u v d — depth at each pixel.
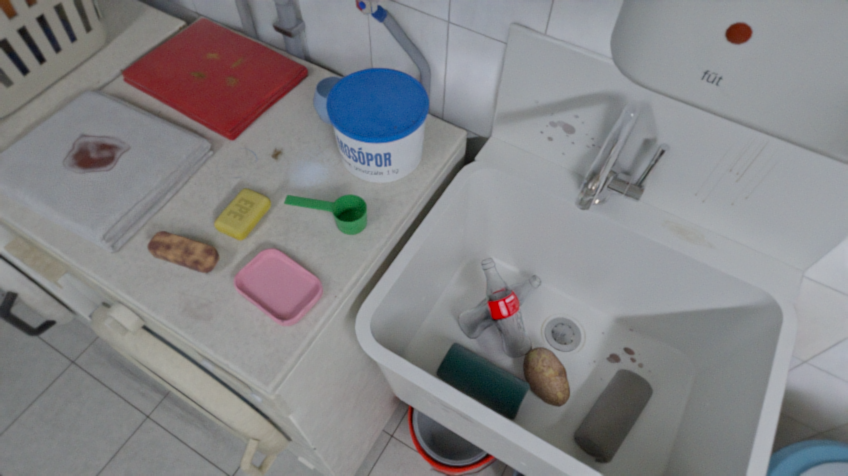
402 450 1.410
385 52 0.914
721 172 0.727
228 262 0.735
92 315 0.964
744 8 0.210
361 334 0.713
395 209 0.790
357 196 0.757
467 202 0.912
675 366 0.934
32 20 0.833
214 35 0.958
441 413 0.798
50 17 0.856
